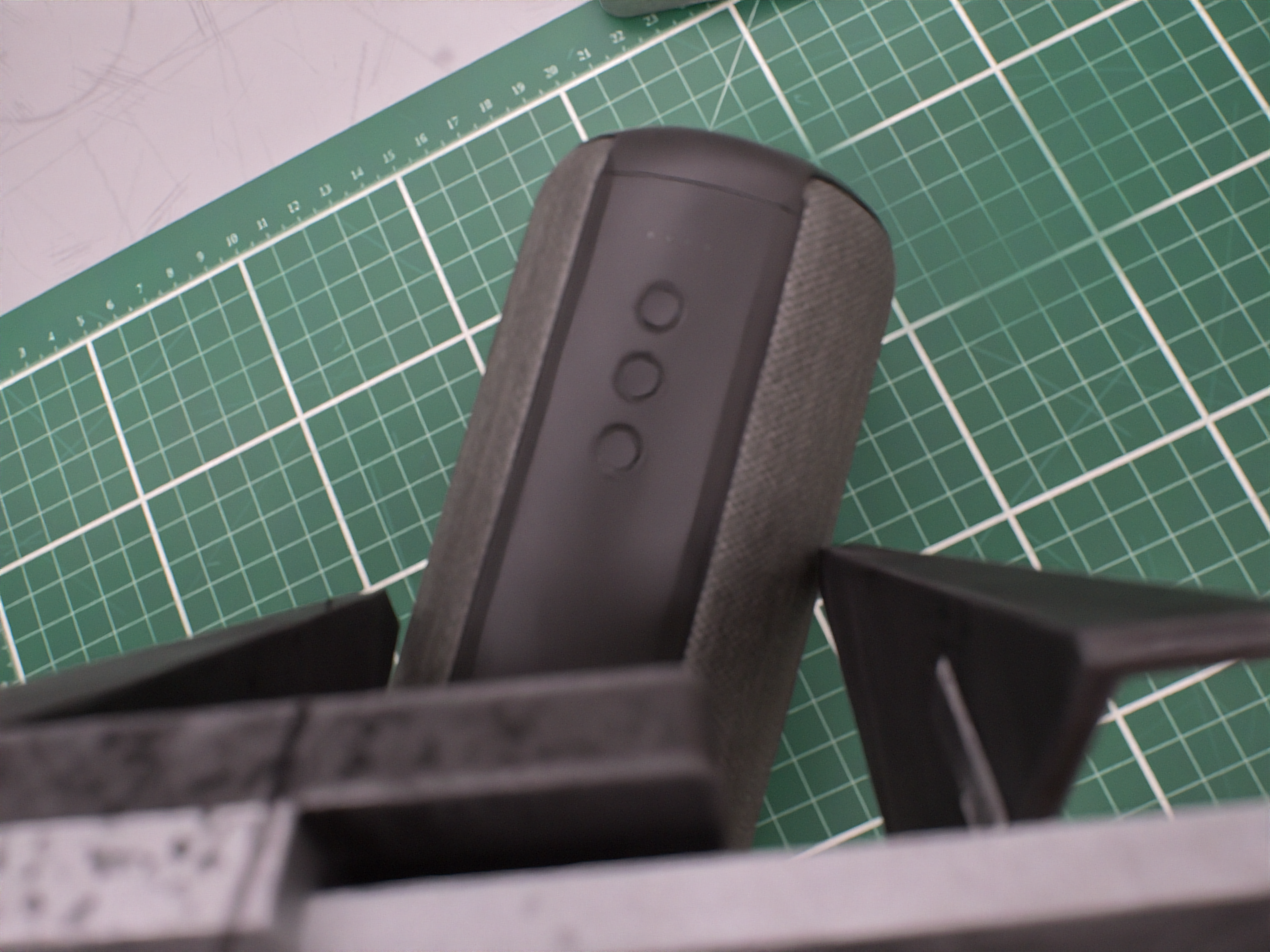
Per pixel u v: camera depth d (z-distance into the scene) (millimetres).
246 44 253
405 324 231
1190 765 191
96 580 234
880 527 207
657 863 57
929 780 99
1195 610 63
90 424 241
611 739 51
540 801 51
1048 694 65
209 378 237
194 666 90
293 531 228
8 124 261
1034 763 69
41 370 245
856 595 128
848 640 137
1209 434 199
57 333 246
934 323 212
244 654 101
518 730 52
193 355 239
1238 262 203
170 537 233
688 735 51
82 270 251
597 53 233
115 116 256
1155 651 58
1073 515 201
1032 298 209
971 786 83
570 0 240
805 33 226
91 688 77
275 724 54
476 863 55
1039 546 202
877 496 208
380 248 235
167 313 242
